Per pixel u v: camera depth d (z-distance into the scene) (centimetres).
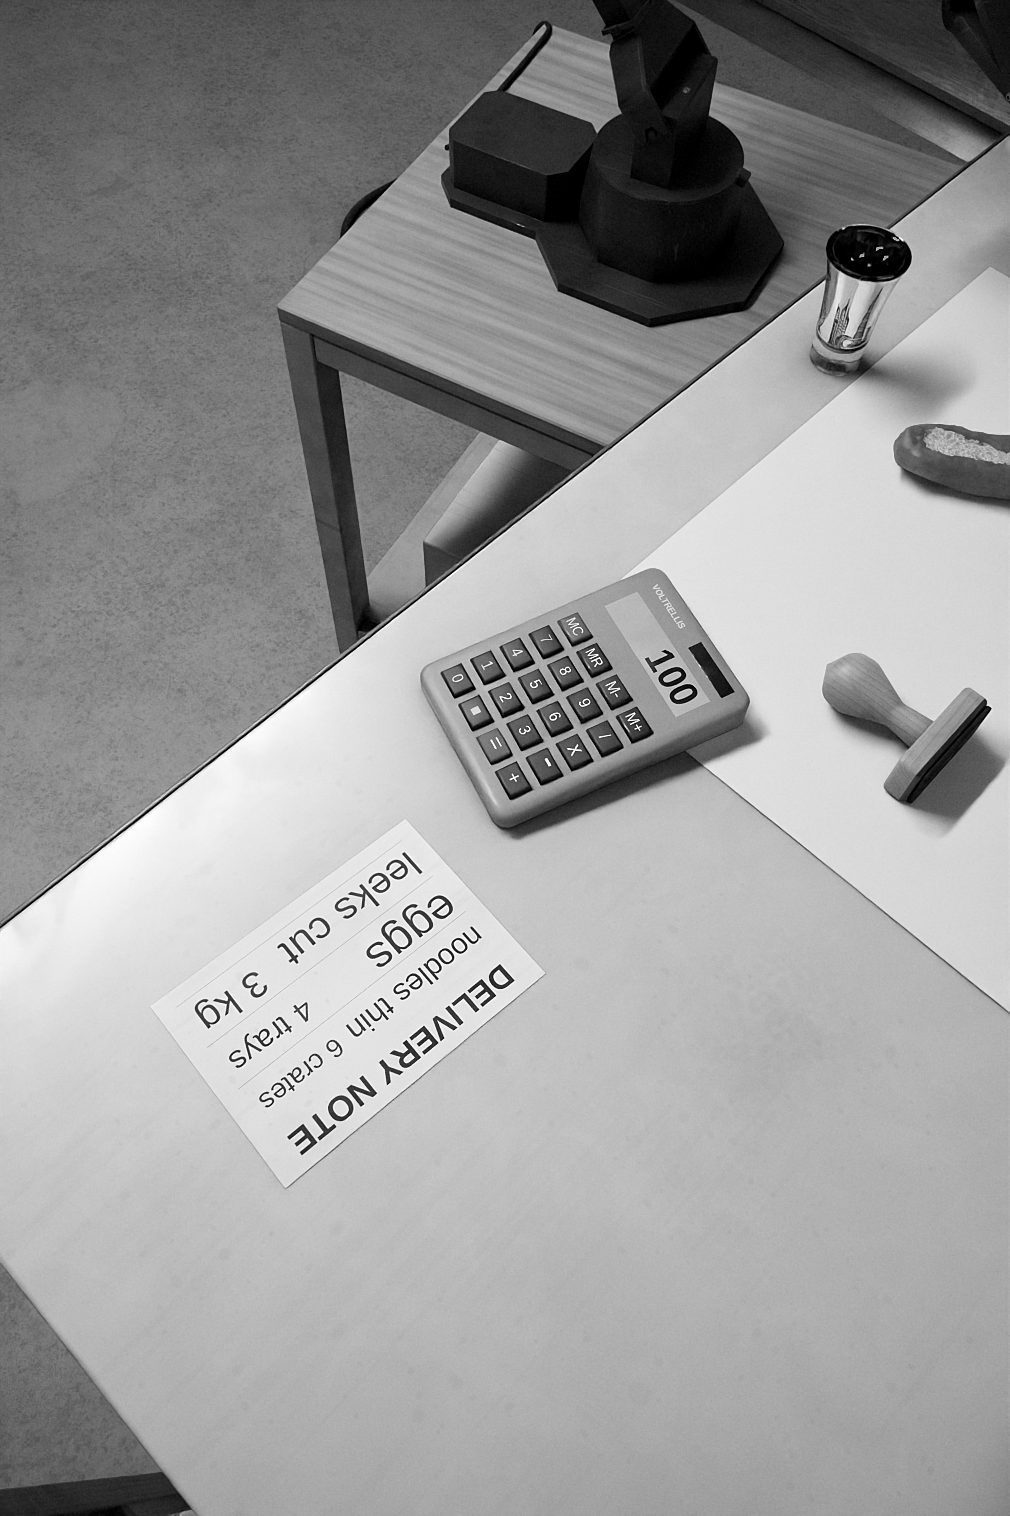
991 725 63.9
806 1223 51.8
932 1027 56.1
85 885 58.5
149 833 59.9
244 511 164.6
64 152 200.0
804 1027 56.0
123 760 145.8
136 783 144.3
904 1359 49.4
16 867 138.8
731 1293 50.4
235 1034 55.1
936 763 59.5
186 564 160.1
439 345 99.3
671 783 61.9
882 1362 49.3
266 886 58.7
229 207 194.4
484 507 133.6
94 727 147.9
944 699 64.6
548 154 103.0
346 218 191.8
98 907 57.9
